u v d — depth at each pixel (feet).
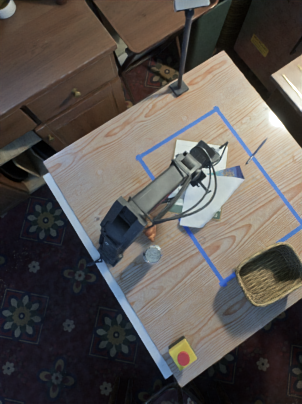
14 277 5.744
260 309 3.065
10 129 3.570
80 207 3.278
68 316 5.604
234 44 6.652
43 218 5.957
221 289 3.105
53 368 5.436
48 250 5.837
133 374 5.408
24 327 5.572
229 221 3.239
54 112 3.819
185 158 2.267
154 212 3.262
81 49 3.360
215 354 2.987
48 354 5.481
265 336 5.515
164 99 3.516
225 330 3.029
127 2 3.941
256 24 5.201
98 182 3.330
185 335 3.023
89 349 5.492
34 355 5.479
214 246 3.189
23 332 5.555
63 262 5.792
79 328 5.562
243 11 5.532
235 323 3.041
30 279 5.736
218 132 3.434
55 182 3.345
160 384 5.374
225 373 5.402
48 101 3.548
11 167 5.309
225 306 3.073
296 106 3.493
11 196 5.221
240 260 3.160
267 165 3.355
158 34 3.847
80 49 3.360
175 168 2.195
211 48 6.030
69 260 5.799
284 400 5.312
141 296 3.097
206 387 5.360
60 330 5.558
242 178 3.308
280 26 4.761
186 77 3.568
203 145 2.457
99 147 3.408
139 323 3.056
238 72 3.577
